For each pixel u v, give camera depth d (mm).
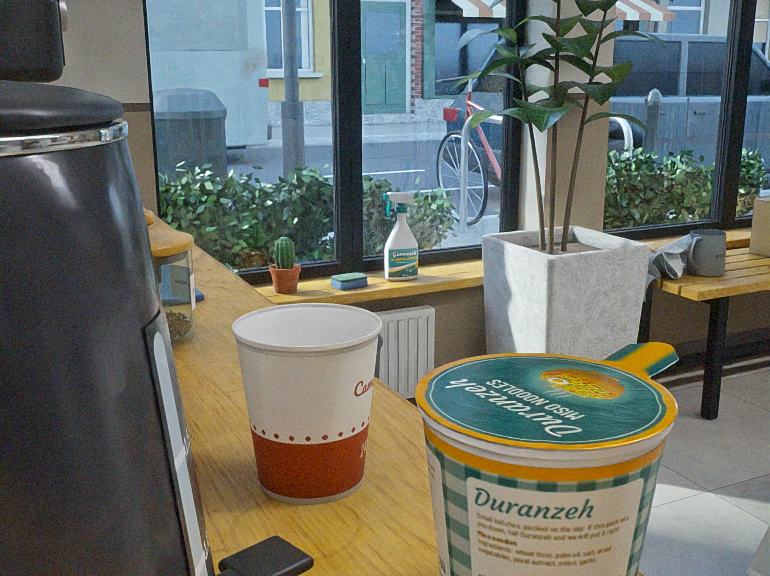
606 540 299
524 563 300
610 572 305
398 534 431
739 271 2889
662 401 319
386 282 2639
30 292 190
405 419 570
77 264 201
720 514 2229
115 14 2143
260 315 490
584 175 2889
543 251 2608
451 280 2664
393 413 580
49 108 195
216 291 893
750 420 2811
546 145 2796
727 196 3400
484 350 2870
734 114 3319
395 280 2652
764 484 2386
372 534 431
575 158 2551
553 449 280
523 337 2508
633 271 2470
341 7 2542
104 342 208
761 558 1658
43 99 199
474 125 2745
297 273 2509
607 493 291
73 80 2135
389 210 2610
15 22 417
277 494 464
